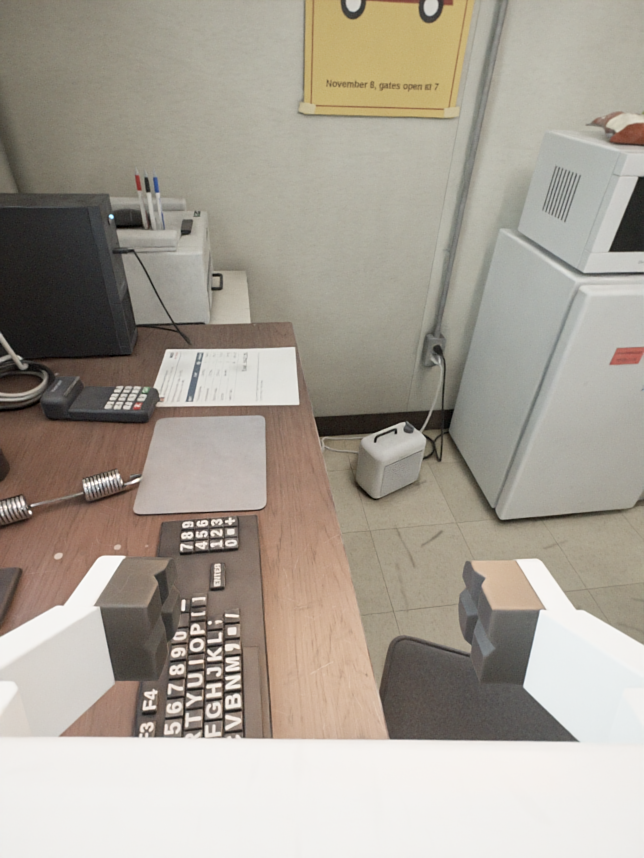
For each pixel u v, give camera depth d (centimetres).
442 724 74.7
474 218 155.8
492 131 140.9
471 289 171.1
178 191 139.1
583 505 165.3
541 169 132.8
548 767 5.1
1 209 83.8
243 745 5.3
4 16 112.1
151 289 113.6
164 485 74.1
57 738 5.5
